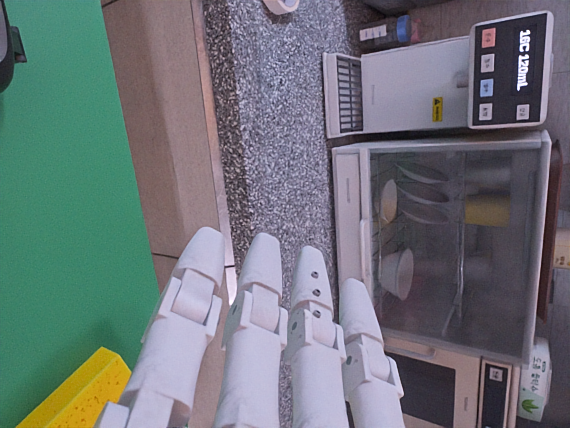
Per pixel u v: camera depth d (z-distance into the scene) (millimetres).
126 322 524
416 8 998
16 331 409
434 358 829
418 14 999
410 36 866
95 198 474
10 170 394
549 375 826
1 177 387
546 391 830
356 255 823
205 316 91
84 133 457
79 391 434
